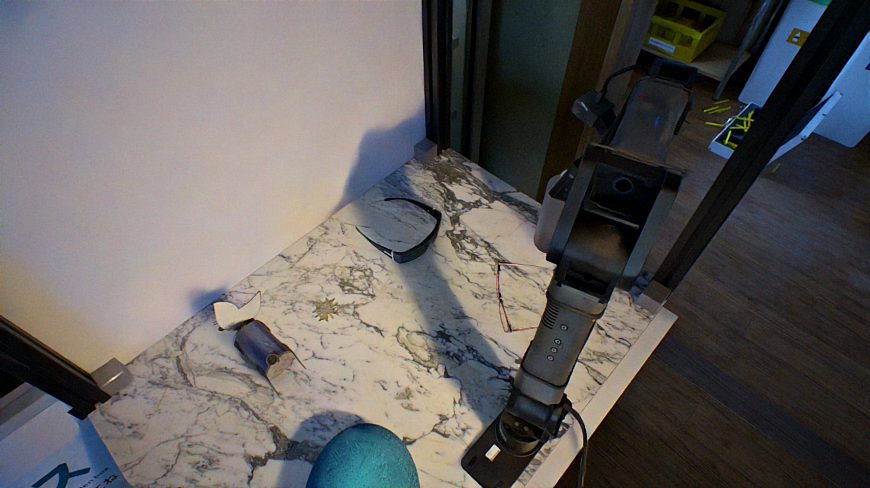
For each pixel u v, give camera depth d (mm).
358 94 865
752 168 615
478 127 1450
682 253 787
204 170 718
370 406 765
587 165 439
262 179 810
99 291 702
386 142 1002
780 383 1703
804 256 2024
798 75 521
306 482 701
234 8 618
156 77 595
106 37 533
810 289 1929
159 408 770
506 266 921
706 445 1584
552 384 583
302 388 785
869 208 2173
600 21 1151
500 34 1396
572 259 472
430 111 1029
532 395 607
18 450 892
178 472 712
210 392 784
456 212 1004
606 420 1637
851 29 469
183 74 617
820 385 1697
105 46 537
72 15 500
